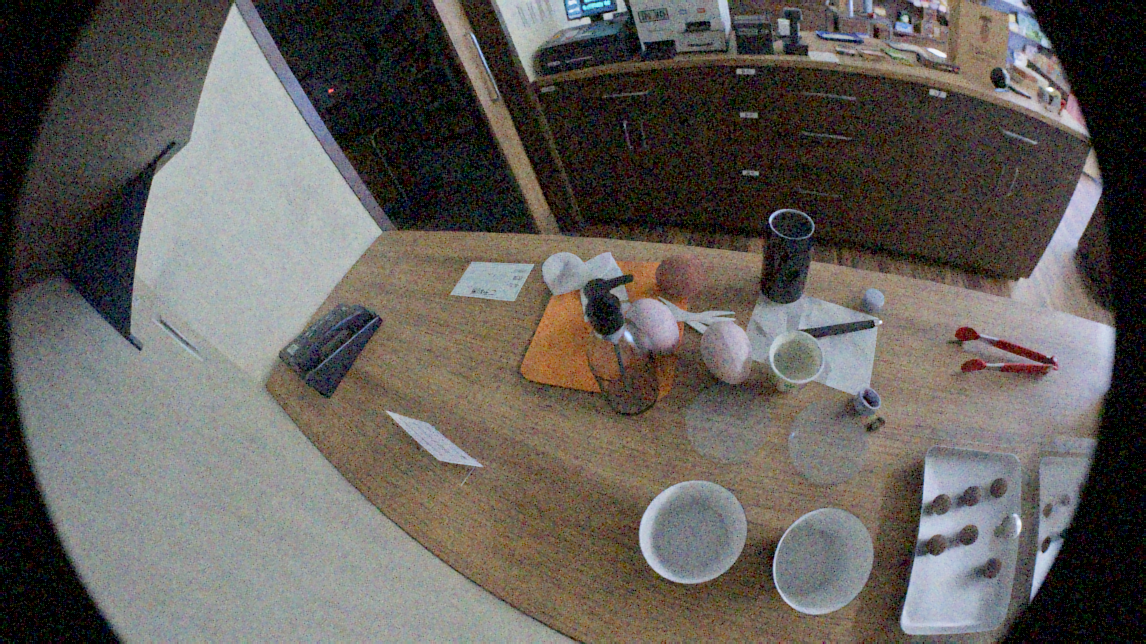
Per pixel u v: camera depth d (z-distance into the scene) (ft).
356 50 11.428
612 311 0.986
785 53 3.058
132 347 0.649
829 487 0.908
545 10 4.611
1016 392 0.674
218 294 1.966
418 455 1.518
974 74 1.922
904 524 0.699
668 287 1.545
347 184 2.838
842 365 1.150
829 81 2.892
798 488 0.954
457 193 9.810
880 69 2.400
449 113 12.641
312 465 1.342
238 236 2.052
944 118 2.264
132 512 0.222
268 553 0.461
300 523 0.705
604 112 4.713
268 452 1.040
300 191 2.455
